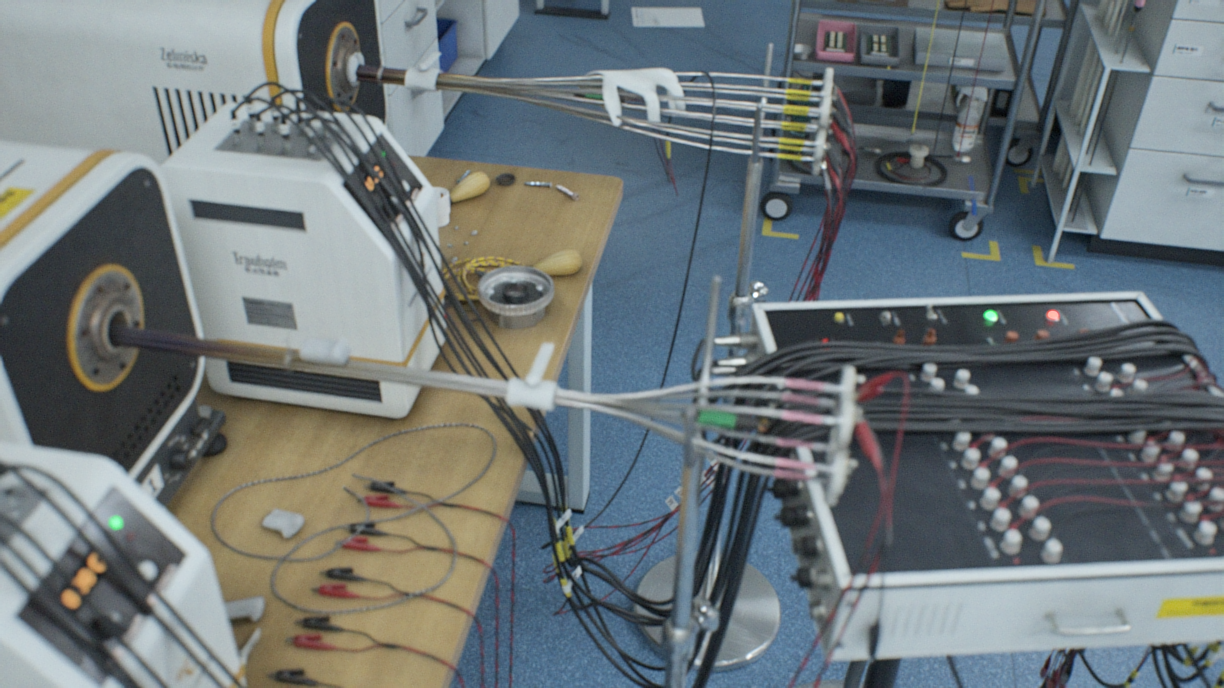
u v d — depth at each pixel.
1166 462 1.188
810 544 1.134
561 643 2.249
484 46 4.250
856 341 1.377
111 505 0.951
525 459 1.535
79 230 1.132
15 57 1.638
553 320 1.772
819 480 1.105
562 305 1.804
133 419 1.274
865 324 1.405
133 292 1.232
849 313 1.423
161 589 0.962
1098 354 1.331
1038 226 3.546
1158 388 1.301
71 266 1.127
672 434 1.100
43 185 1.153
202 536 1.401
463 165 2.166
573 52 4.568
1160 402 1.254
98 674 0.887
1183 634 1.153
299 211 1.392
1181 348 1.341
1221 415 1.241
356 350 1.501
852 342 1.332
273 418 1.578
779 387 1.297
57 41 1.609
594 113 1.652
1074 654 1.720
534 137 3.974
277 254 1.430
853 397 1.082
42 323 1.093
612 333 3.069
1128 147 3.158
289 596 1.328
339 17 1.698
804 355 1.313
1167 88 3.030
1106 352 1.331
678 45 4.640
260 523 1.420
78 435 1.174
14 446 0.977
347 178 1.378
